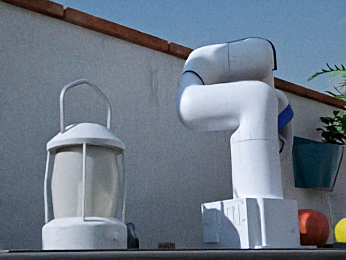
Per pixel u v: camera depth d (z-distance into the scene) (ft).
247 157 2.768
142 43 4.233
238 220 2.567
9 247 3.221
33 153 3.447
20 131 3.414
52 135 3.567
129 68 4.145
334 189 5.824
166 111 4.327
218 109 2.865
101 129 2.466
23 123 3.439
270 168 2.750
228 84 2.930
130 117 4.057
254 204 2.572
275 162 2.781
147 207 4.001
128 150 3.982
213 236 2.690
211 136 4.638
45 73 3.622
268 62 3.397
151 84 4.271
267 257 1.937
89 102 3.824
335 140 5.542
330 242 5.571
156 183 4.107
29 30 3.602
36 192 3.409
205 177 4.488
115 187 2.440
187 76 3.125
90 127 2.448
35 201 3.392
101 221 2.317
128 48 4.178
